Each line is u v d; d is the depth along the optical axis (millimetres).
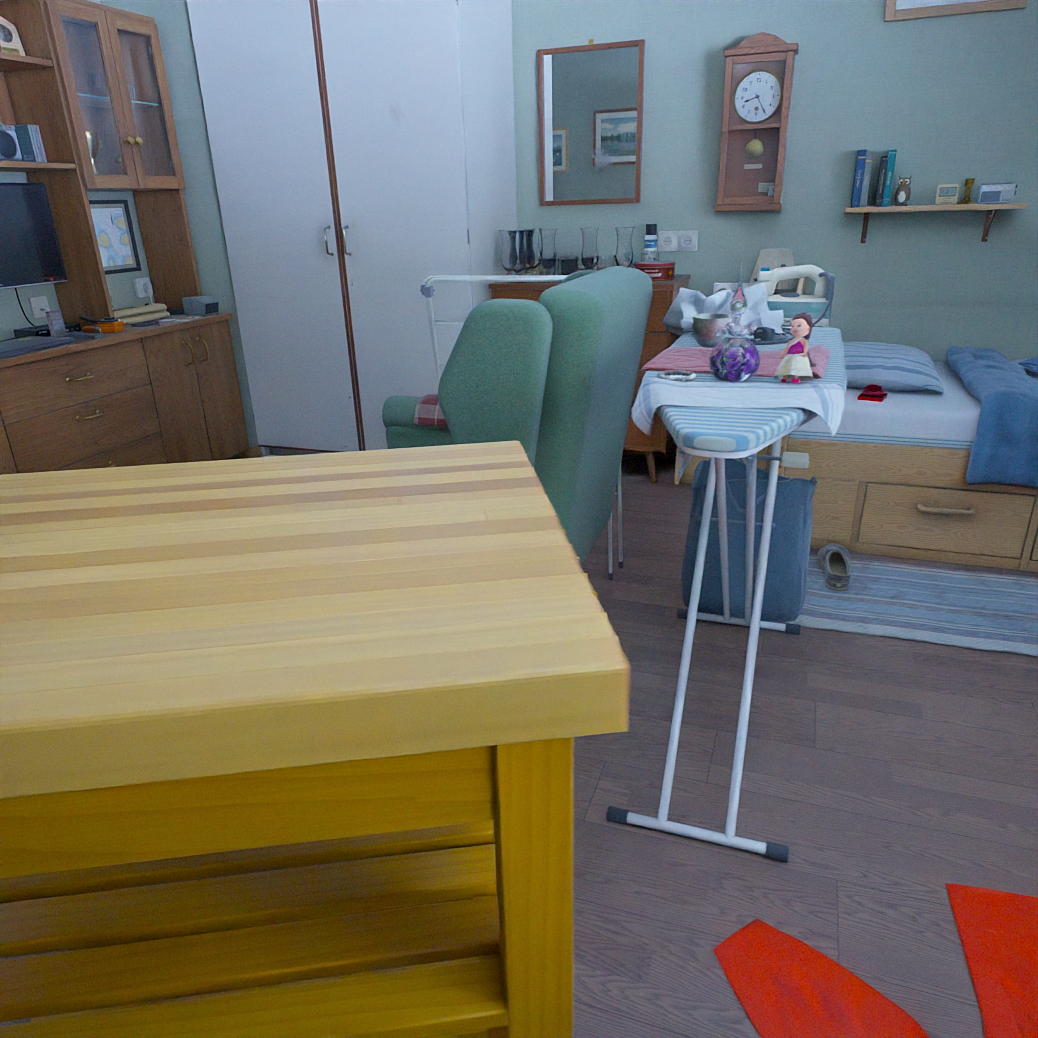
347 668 539
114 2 3344
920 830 1564
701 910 1405
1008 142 2945
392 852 892
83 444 3032
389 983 728
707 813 1625
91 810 570
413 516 799
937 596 2448
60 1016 1060
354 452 1013
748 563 1916
